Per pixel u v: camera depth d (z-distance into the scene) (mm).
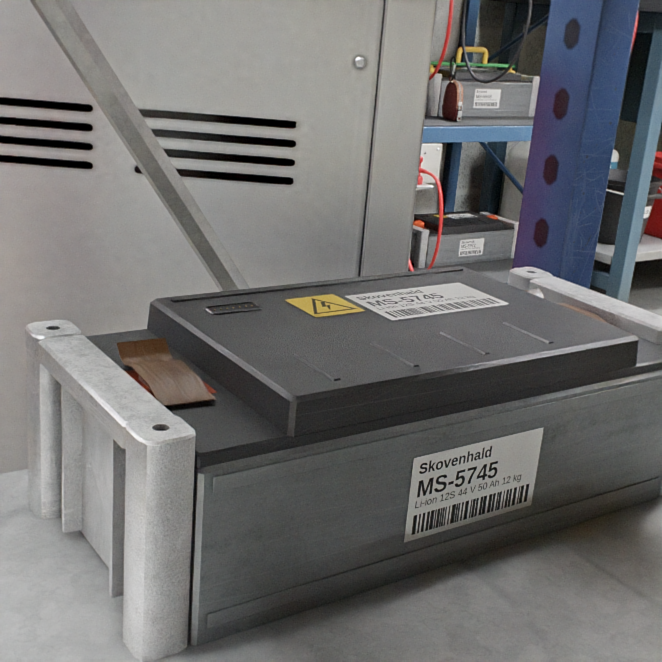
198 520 402
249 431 417
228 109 723
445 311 544
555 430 512
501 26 3052
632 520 558
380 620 449
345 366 452
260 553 425
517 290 598
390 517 463
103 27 703
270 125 944
